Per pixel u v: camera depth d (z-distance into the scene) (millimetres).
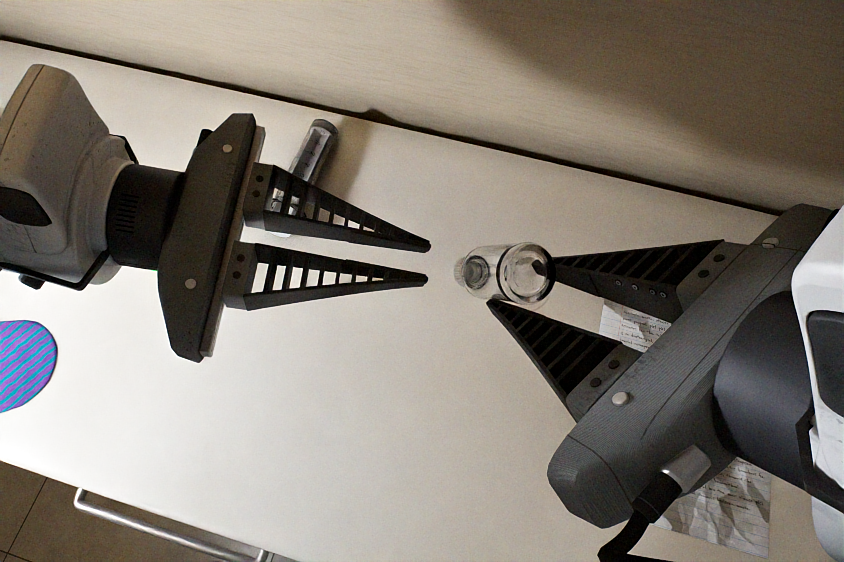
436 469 471
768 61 447
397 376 505
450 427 486
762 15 415
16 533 1253
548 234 571
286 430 483
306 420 487
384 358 512
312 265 333
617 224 578
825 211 210
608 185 599
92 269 293
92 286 540
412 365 510
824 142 501
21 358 506
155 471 467
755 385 161
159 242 296
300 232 343
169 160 607
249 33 582
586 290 288
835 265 100
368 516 454
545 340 253
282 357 512
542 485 466
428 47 534
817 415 125
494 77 544
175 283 289
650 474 178
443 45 526
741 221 581
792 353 156
